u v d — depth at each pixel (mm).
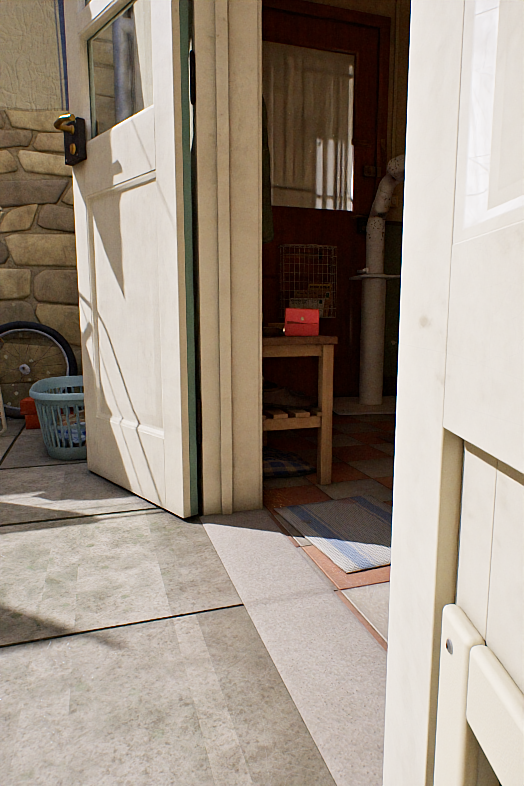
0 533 1265
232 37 1224
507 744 203
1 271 2654
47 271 2722
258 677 763
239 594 987
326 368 1568
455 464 271
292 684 743
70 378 2308
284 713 694
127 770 608
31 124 2605
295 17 2922
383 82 3114
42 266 2717
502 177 227
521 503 211
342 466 1820
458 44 245
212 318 1301
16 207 2644
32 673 772
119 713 694
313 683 743
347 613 917
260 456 1397
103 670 778
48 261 2715
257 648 830
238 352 1334
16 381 2749
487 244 216
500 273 205
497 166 232
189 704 710
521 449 190
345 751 628
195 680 757
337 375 3307
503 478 226
